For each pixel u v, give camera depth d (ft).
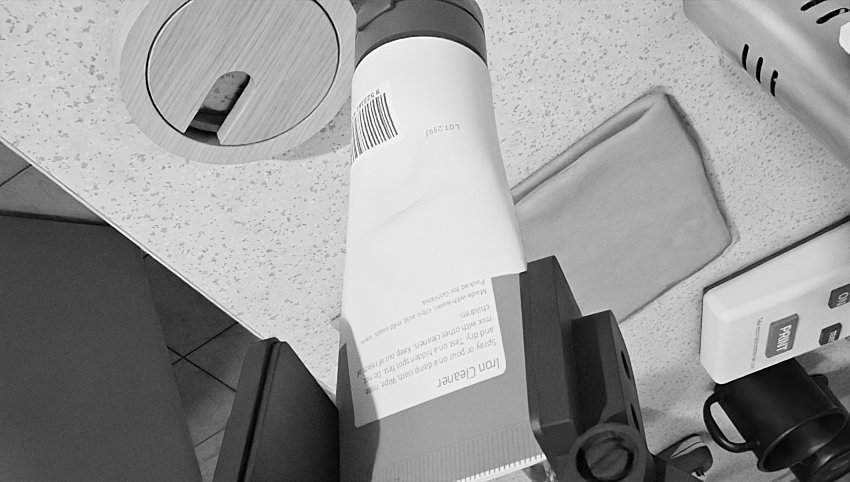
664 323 2.310
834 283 2.200
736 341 2.275
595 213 1.817
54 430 4.015
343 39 1.237
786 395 2.527
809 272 2.204
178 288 5.825
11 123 1.198
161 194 1.380
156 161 1.333
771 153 1.956
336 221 1.573
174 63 1.161
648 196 1.827
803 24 1.326
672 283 2.105
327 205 1.536
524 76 1.506
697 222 1.953
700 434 2.944
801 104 1.326
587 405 0.483
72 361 4.345
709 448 3.066
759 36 1.377
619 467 0.427
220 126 1.300
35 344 4.314
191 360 6.376
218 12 1.135
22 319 4.387
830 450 2.800
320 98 1.293
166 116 1.212
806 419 2.457
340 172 1.494
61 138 1.243
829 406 2.513
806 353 2.817
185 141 1.253
